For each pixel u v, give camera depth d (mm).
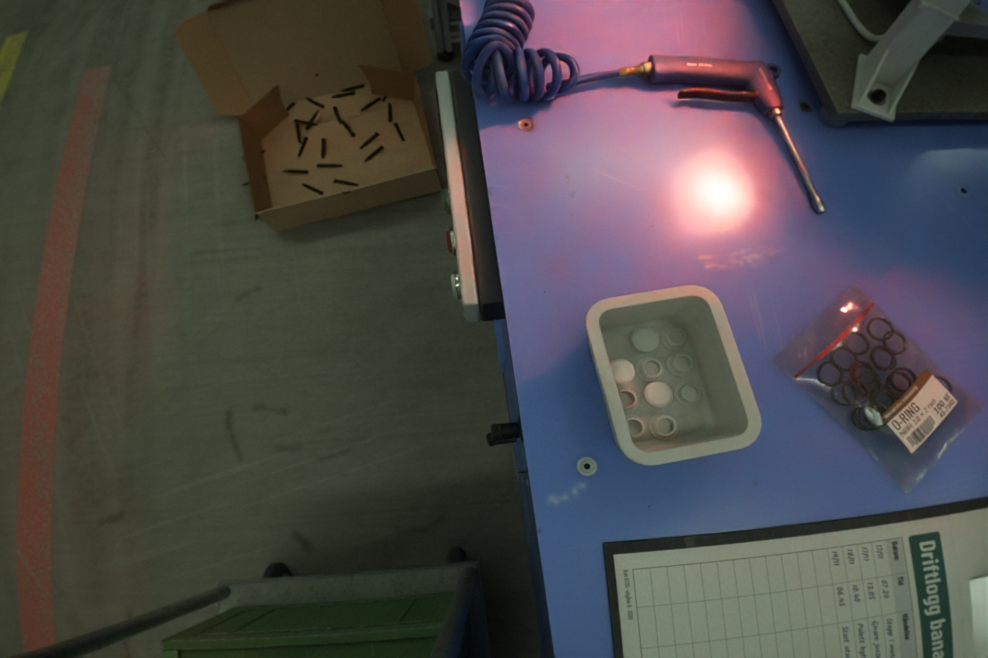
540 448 398
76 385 1247
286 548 1132
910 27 390
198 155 1446
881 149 478
